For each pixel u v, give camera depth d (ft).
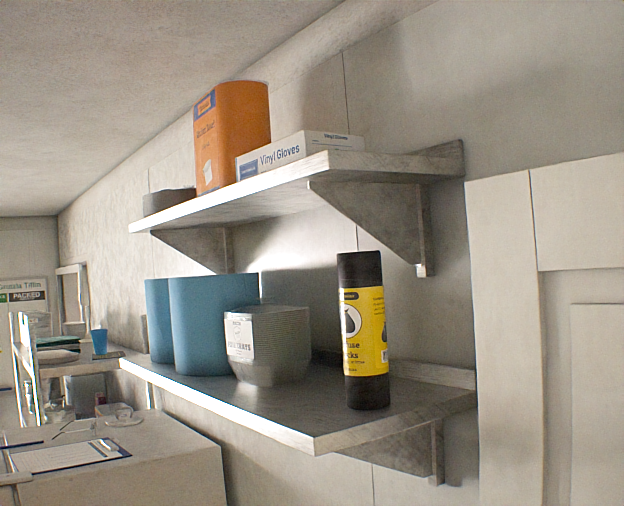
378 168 2.395
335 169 2.276
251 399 2.864
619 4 1.935
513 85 2.424
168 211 3.851
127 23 3.437
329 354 3.687
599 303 1.741
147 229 4.463
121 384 8.563
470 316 2.721
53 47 3.628
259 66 4.373
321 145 2.808
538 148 2.342
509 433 2.032
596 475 1.723
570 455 1.837
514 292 2.003
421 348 3.018
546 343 1.928
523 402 1.978
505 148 2.492
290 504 4.295
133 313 7.672
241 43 4.001
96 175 8.639
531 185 1.919
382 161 2.410
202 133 3.792
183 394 3.328
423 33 2.870
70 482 4.343
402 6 2.992
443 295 2.868
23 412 8.855
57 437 5.480
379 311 2.517
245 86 3.514
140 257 7.238
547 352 1.924
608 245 1.678
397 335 3.177
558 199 1.829
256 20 3.621
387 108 3.150
